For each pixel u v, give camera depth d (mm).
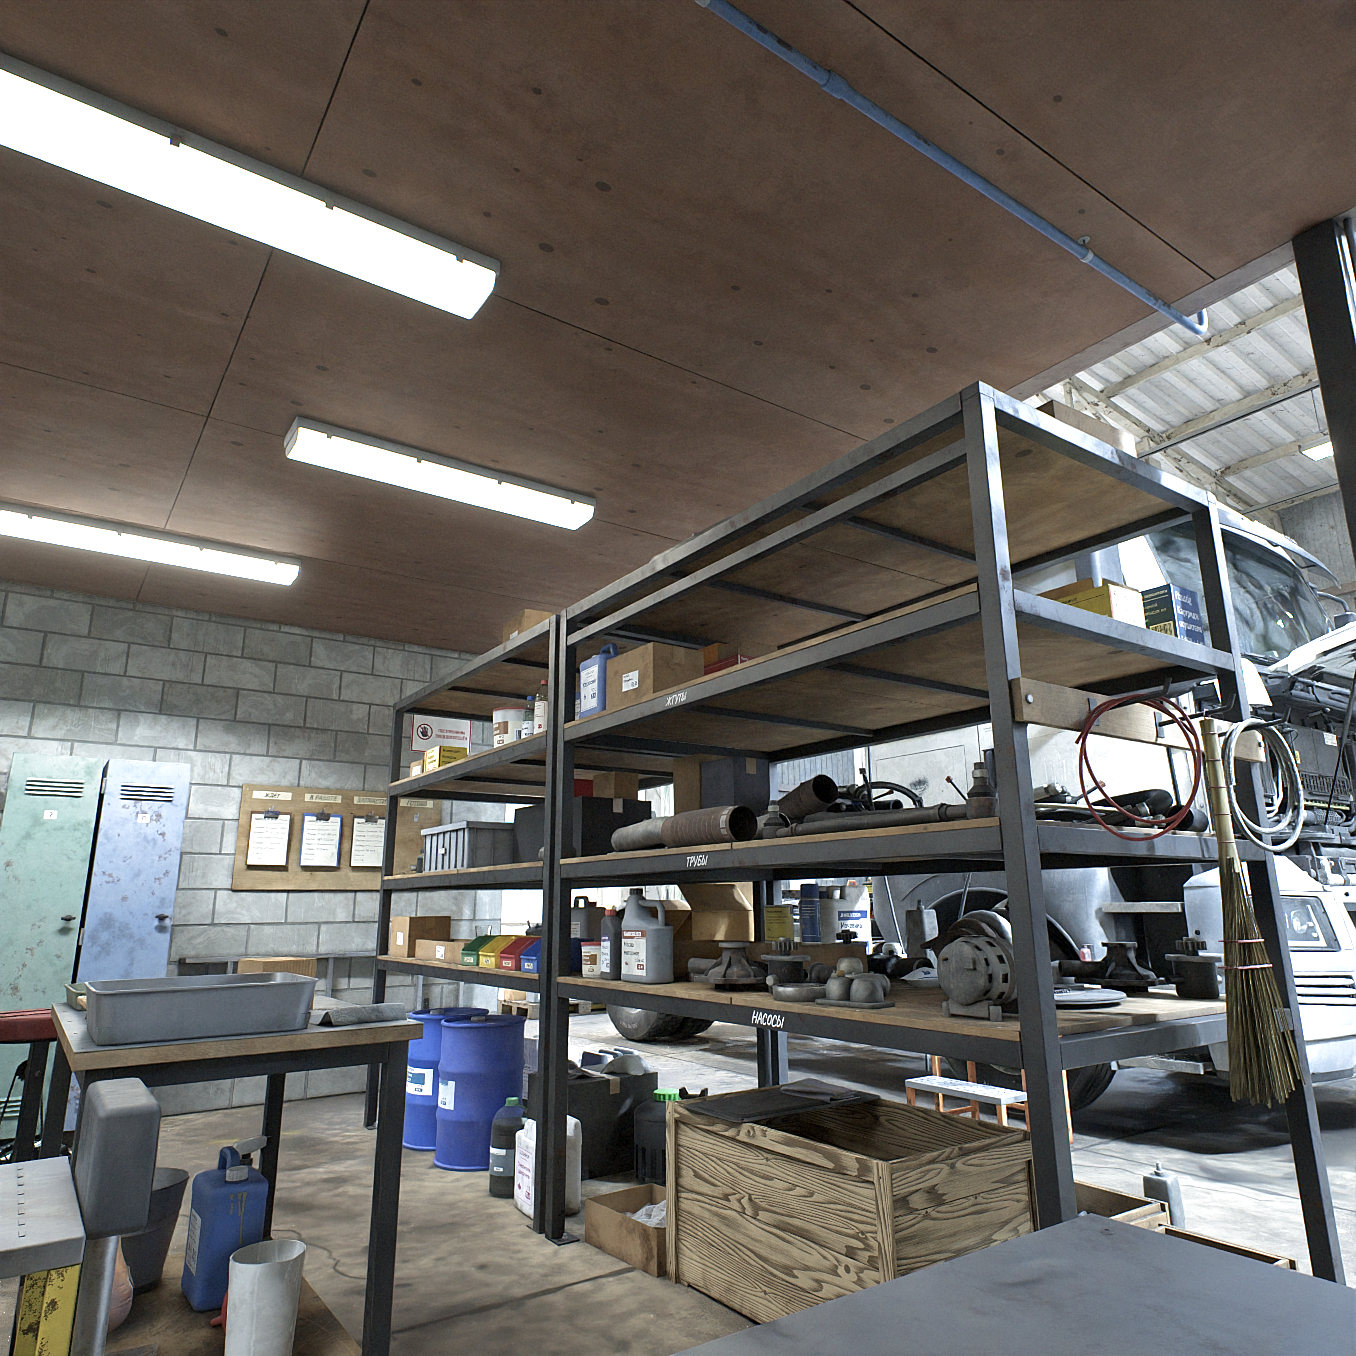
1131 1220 2546
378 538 4528
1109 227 2492
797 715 3286
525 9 1874
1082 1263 579
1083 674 2732
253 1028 1678
